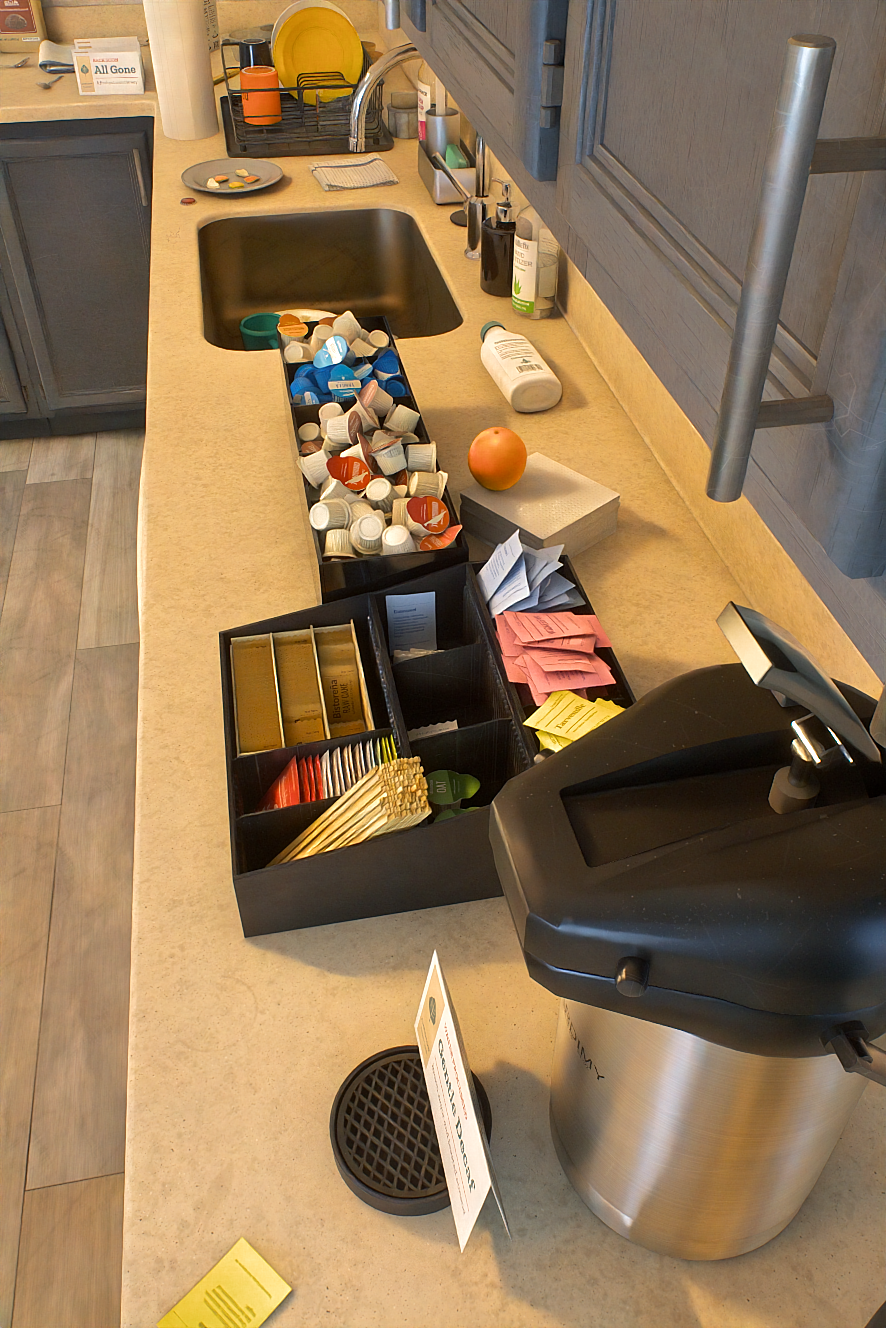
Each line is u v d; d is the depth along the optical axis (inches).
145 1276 25.34
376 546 39.58
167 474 51.85
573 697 32.95
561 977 18.68
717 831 18.17
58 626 99.67
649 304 18.82
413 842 30.92
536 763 21.26
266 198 81.10
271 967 31.57
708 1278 25.34
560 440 54.38
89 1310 57.14
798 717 20.22
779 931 17.01
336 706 38.46
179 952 31.94
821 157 11.16
